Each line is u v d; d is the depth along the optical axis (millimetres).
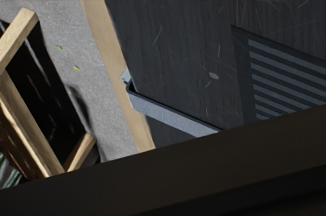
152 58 563
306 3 422
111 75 1049
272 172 109
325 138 115
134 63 584
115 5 526
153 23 521
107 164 127
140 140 1191
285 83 498
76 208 114
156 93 608
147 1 501
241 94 539
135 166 123
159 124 655
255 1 443
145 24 527
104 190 118
